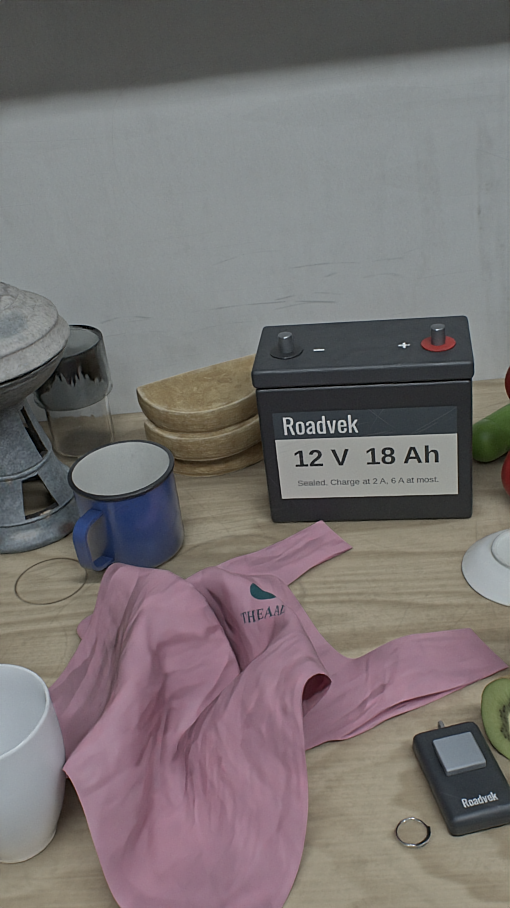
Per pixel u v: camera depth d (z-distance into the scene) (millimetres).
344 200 979
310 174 967
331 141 950
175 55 912
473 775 619
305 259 1011
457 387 801
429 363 793
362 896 575
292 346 832
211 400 937
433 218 988
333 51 909
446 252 1005
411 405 815
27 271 1022
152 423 967
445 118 938
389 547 847
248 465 977
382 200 979
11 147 957
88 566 819
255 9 891
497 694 638
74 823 642
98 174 970
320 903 575
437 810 619
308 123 942
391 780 642
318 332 863
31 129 948
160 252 1010
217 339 1058
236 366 971
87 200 983
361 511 875
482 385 1064
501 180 967
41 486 992
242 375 959
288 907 575
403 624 764
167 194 979
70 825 641
